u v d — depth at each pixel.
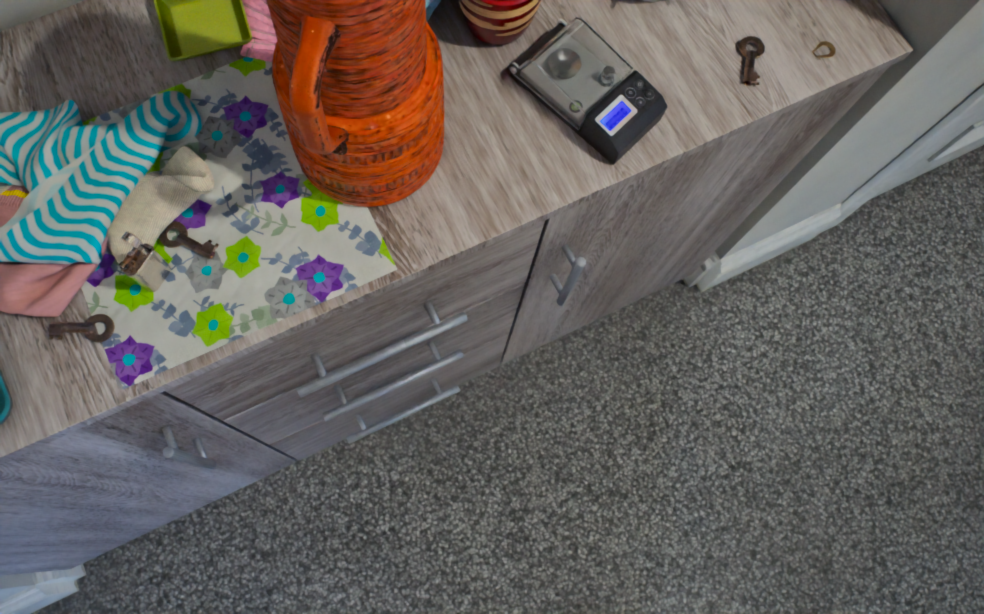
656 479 1.516
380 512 1.485
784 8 0.854
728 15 0.849
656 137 0.806
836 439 1.547
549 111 0.811
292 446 1.280
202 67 0.814
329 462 1.508
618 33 0.839
